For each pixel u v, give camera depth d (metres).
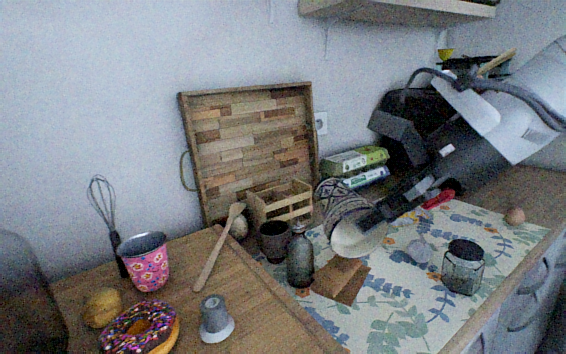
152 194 0.728
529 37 1.112
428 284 0.581
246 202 0.857
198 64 0.718
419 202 0.274
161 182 0.734
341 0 0.708
